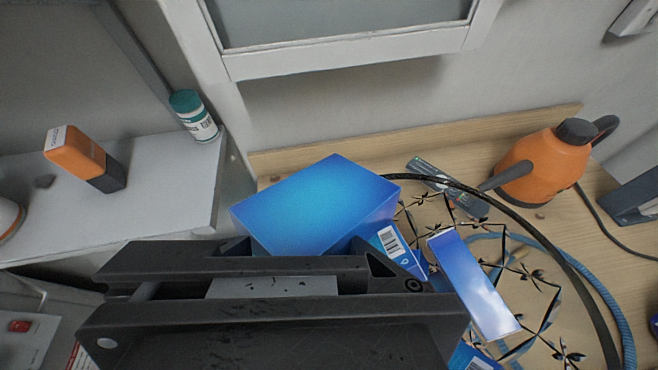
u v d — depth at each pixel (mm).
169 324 58
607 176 571
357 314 64
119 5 304
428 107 538
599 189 551
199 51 249
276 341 60
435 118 570
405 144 604
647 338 388
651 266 451
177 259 77
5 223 327
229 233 866
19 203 369
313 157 583
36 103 383
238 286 72
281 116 487
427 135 591
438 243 231
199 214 345
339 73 433
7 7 287
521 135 660
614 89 598
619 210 492
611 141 809
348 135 566
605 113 674
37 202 369
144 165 405
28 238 334
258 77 283
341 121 526
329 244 122
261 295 70
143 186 379
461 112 569
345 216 137
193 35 237
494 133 632
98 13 296
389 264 117
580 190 543
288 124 507
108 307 61
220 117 464
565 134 418
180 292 78
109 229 337
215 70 268
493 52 453
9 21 298
